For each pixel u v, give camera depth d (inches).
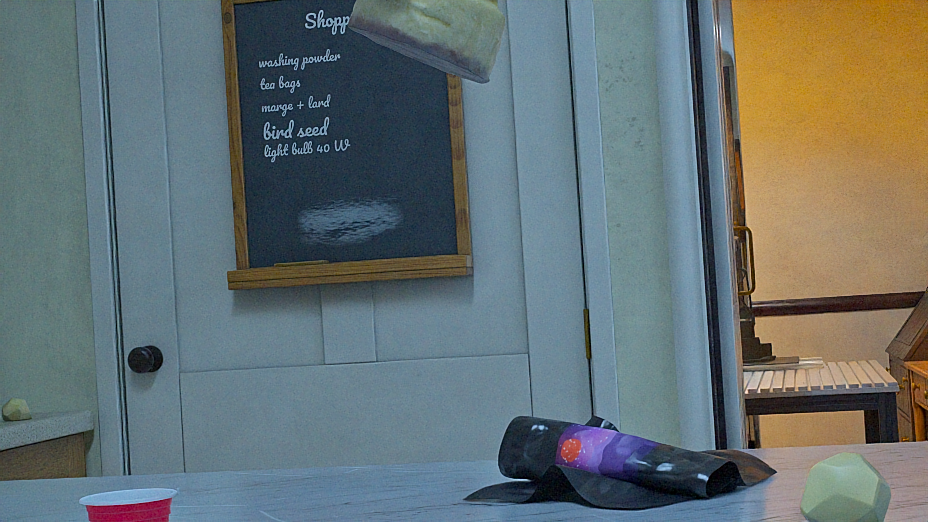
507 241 112.24
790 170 261.10
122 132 117.23
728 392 117.37
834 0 260.17
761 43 262.21
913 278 257.35
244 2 114.96
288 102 114.53
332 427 114.05
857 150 259.20
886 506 37.61
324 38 114.10
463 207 111.81
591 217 110.09
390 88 113.18
